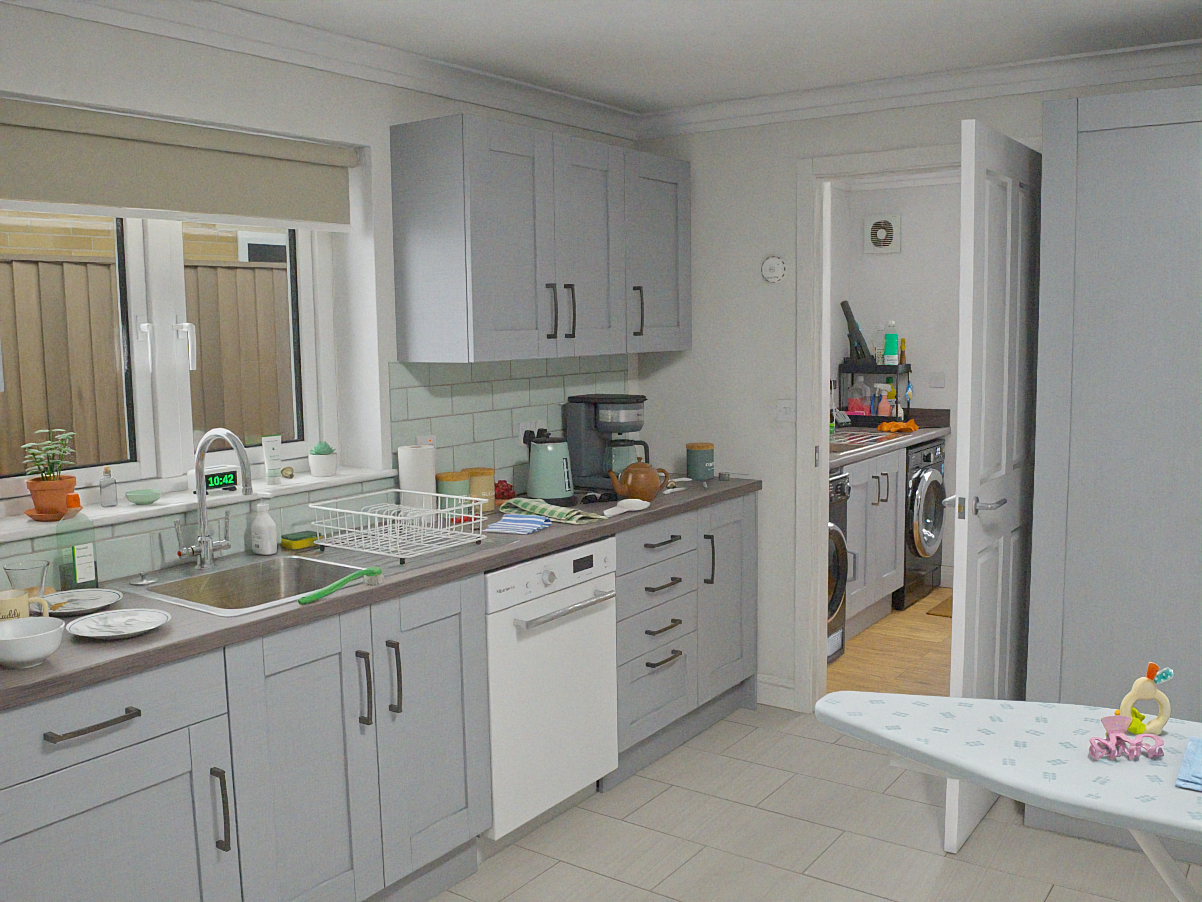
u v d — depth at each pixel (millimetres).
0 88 2303
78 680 1903
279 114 2920
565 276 3488
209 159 2831
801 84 3717
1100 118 2792
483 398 3662
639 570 3444
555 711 3111
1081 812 1343
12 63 2320
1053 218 2888
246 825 2244
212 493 2879
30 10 2344
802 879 2895
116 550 2591
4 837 1820
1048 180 2885
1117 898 2741
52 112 2431
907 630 5218
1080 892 2779
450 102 3461
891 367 5871
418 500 3271
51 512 2485
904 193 5951
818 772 3592
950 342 5892
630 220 3775
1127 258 2801
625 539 3368
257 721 2256
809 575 4071
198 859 2155
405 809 2633
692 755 3757
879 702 1715
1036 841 3066
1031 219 3289
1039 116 3437
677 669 3696
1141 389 2815
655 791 3471
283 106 2929
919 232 5927
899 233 5960
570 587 3141
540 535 3073
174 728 2092
